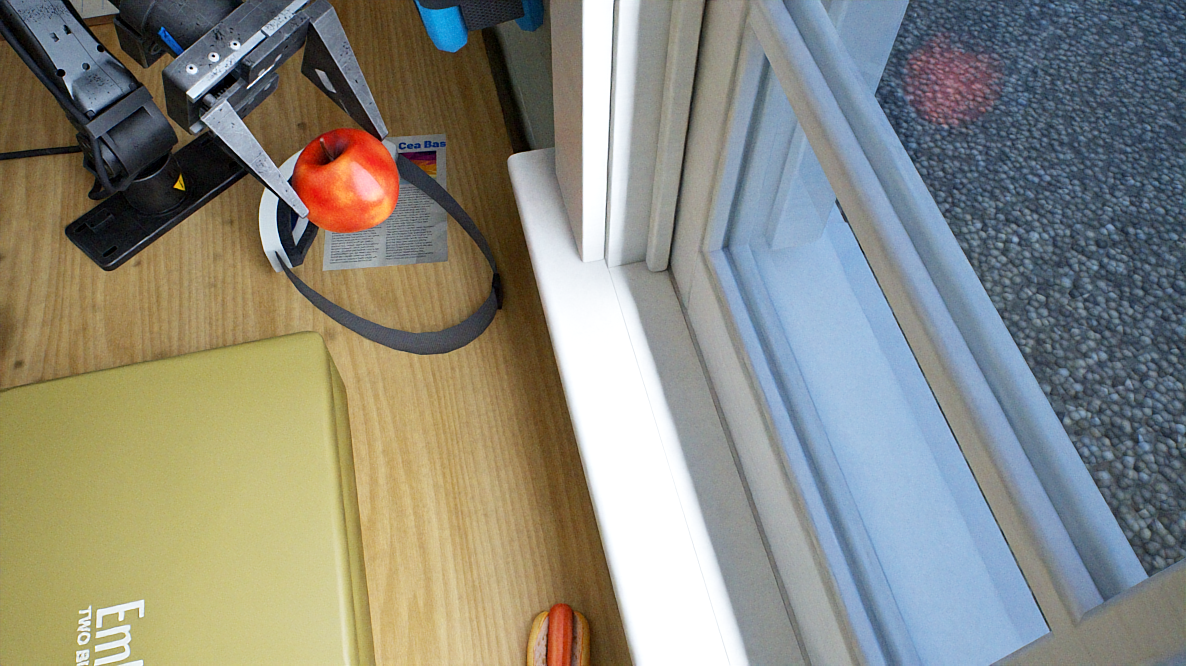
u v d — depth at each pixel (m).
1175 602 0.219
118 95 0.813
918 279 0.325
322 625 0.625
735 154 0.498
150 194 0.904
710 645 0.520
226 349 0.742
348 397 0.836
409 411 0.829
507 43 1.061
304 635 0.621
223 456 0.691
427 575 0.749
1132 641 0.238
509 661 0.713
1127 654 0.241
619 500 0.566
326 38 0.576
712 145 0.506
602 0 0.469
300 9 0.569
